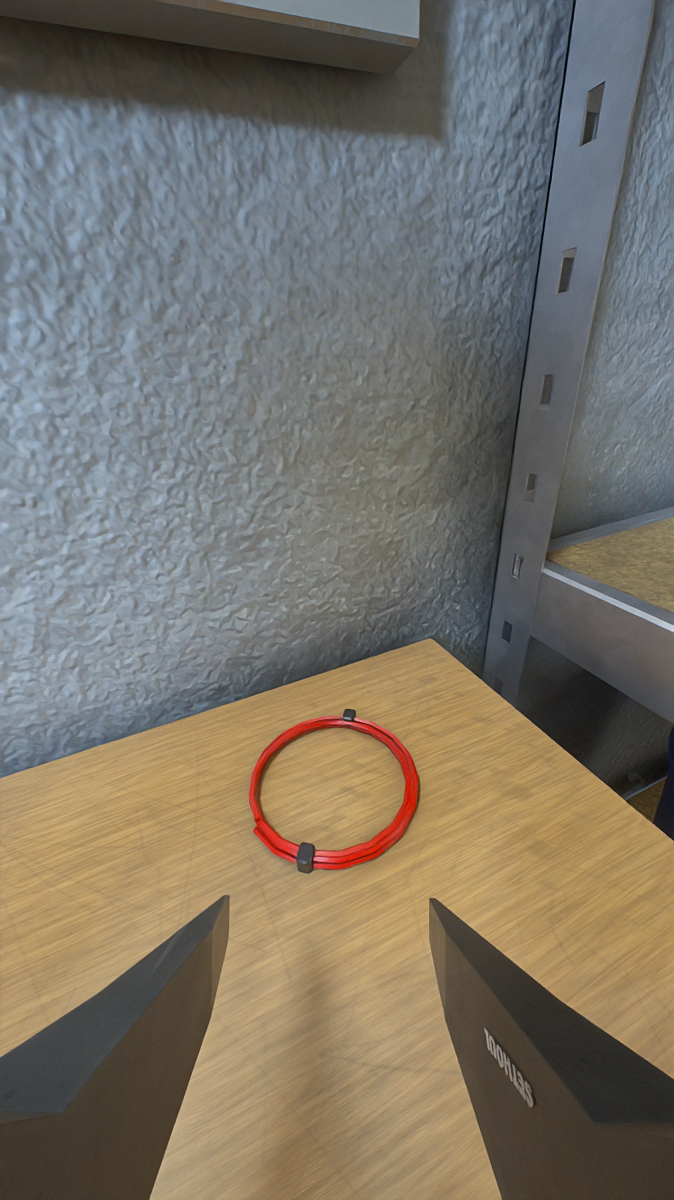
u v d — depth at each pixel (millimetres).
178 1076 75
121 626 219
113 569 205
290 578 246
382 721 226
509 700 312
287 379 199
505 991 70
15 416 166
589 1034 61
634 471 323
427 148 180
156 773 207
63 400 170
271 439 208
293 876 160
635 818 170
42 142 138
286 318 188
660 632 200
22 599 195
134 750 221
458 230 200
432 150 181
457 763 199
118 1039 59
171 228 160
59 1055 56
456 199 193
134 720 245
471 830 171
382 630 291
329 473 227
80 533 193
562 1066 55
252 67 149
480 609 321
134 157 148
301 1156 103
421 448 243
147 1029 65
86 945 145
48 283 153
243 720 234
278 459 213
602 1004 123
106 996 68
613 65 160
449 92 175
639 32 151
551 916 143
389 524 257
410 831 172
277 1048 120
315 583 254
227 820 182
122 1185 59
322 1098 111
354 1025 123
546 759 198
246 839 174
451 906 148
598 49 163
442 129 179
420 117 175
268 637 257
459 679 250
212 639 243
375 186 179
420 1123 106
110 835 180
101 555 200
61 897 160
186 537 212
